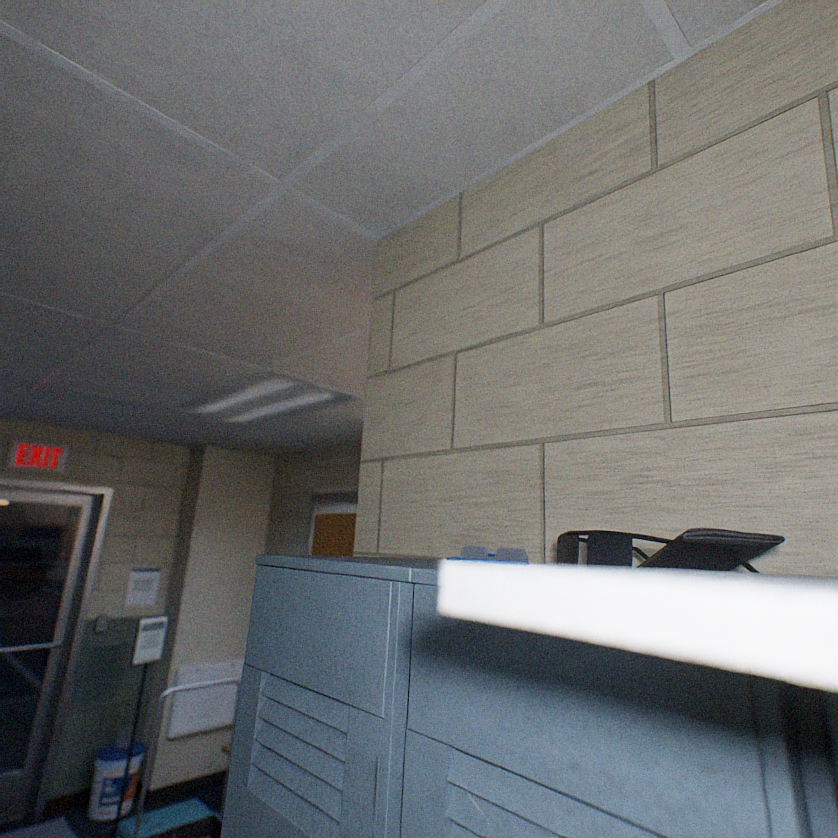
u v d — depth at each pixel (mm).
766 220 711
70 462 4101
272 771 604
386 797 475
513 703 405
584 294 885
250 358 2320
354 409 3114
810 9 731
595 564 498
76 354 2385
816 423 627
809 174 687
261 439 4212
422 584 497
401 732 494
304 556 700
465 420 1019
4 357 2494
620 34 811
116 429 4091
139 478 4411
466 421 1016
